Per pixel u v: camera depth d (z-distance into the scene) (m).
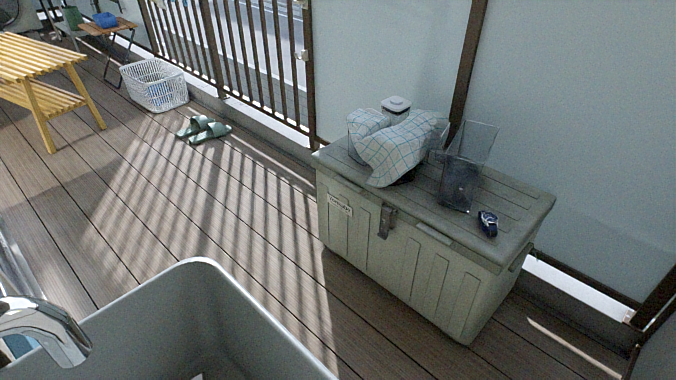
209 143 2.224
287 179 1.958
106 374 0.545
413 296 1.295
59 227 1.691
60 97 2.215
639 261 1.118
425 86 1.356
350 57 1.540
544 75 1.069
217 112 2.521
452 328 1.219
